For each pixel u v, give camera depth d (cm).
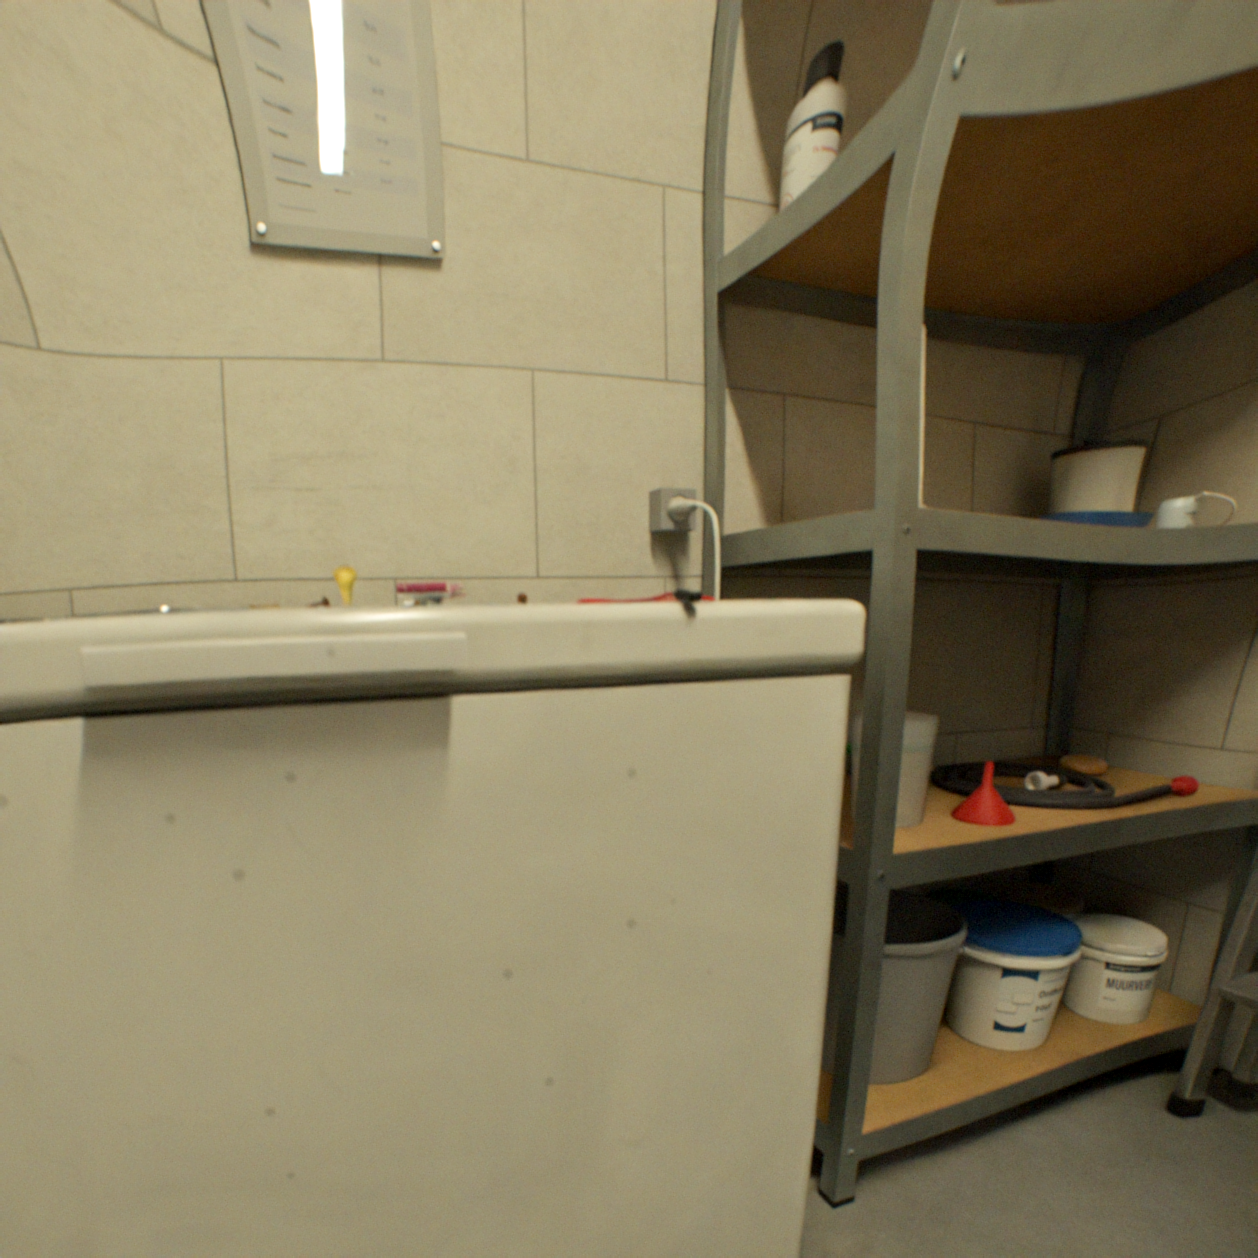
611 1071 70.4
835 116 104.1
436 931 61.8
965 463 141.5
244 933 57.0
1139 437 141.8
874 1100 117.2
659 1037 71.3
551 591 122.1
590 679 63.1
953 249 108.5
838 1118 108.6
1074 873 165.5
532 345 112.4
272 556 108.2
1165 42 84.2
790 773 69.1
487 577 118.4
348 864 58.2
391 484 111.0
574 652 59.6
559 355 114.0
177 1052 57.4
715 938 70.7
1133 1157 117.0
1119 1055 127.8
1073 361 144.3
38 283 92.0
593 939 66.6
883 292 83.2
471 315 108.7
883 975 114.7
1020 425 143.8
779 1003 74.9
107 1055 55.7
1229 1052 138.4
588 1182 72.6
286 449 105.5
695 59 110.2
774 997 74.5
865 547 92.8
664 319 117.5
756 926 71.9
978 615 150.5
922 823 112.4
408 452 110.7
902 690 93.2
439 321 107.6
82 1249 58.3
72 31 90.5
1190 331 136.6
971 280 118.0
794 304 121.9
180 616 50.9
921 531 89.1
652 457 122.2
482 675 58.0
